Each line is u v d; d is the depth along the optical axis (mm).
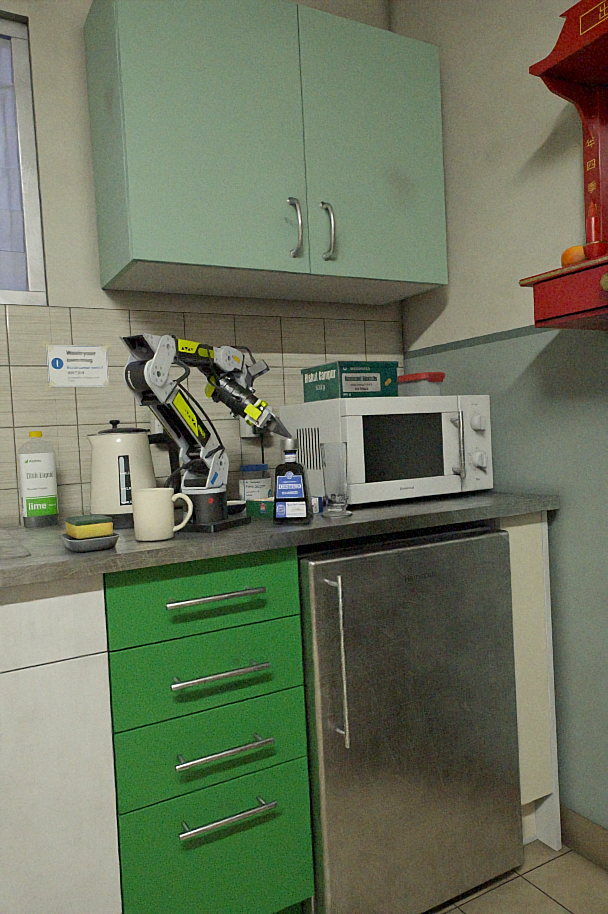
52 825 1156
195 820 1279
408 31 2129
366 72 1793
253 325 1981
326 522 1430
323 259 1733
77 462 1743
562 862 1710
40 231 1725
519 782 1635
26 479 1576
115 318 1788
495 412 1901
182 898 1268
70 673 1168
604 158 1520
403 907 1467
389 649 1445
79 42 1741
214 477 1430
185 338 1882
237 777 1325
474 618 1562
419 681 1485
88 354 1753
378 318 2195
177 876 1263
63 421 1726
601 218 1518
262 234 1649
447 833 1525
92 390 1760
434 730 1506
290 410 1858
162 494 1284
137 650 1223
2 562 1140
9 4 1662
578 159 1619
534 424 1782
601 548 1628
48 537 1420
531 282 1433
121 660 1210
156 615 1240
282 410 1899
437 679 1509
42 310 1700
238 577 1318
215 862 1299
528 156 1748
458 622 1538
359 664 1408
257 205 1642
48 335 1708
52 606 1153
